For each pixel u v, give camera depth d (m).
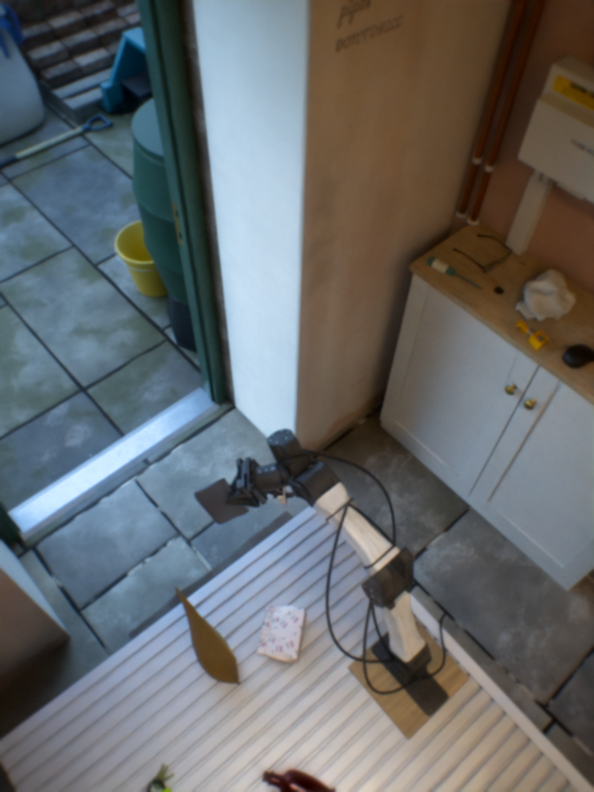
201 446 2.801
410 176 1.895
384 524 2.620
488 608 2.439
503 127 1.876
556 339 1.895
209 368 2.725
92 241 3.499
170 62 1.648
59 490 2.655
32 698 2.226
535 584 2.496
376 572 1.235
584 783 1.448
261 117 1.565
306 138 1.481
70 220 3.588
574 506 2.144
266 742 1.475
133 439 2.800
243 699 1.524
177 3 1.558
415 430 2.650
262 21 1.374
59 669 2.280
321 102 1.438
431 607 2.436
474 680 1.561
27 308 3.218
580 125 1.599
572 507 2.155
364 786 1.431
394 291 2.325
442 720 1.510
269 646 1.570
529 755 1.474
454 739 1.499
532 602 2.457
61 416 2.869
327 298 2.026
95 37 4.202
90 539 2.552
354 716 1.521
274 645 1.563
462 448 2.460
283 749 1.468
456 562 2.537
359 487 2.710
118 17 4.351
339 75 1.422
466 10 1.577
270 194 1.726
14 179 3.774
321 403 2.529
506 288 2.006
